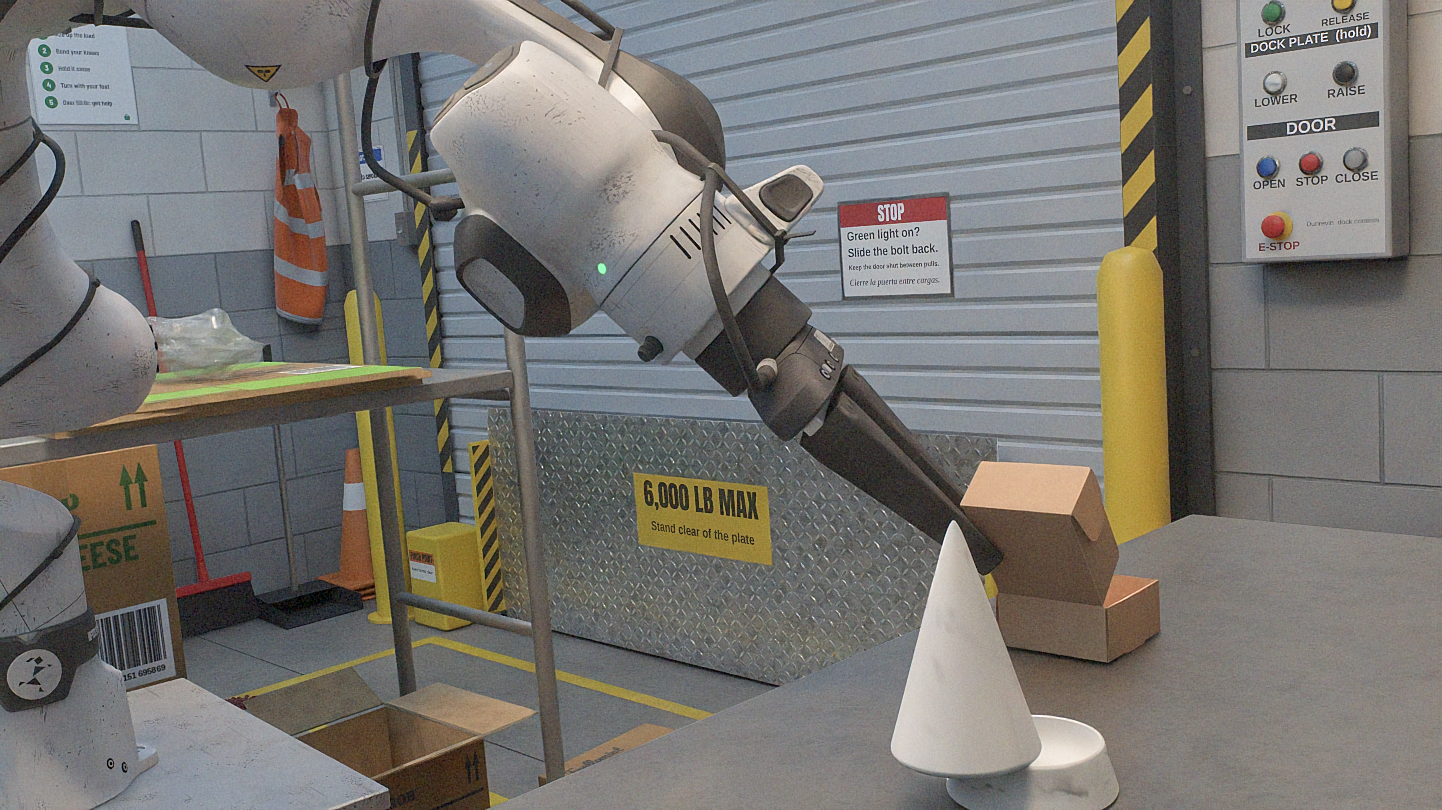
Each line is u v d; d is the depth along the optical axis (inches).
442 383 67.45
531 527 71.78
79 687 40.22
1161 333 93.55
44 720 39.24
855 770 23.35
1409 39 90.55
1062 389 109.51
